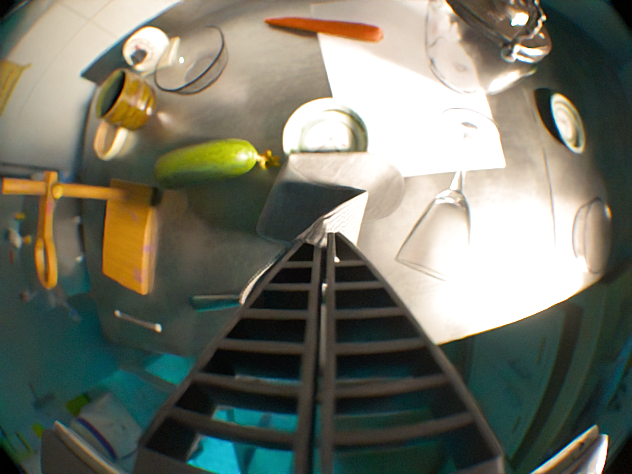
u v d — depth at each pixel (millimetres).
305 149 274
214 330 310
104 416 347
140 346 334
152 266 319
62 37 147
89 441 236
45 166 557
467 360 1031
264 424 909
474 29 129
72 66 243
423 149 265
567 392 250
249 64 287
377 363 55
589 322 245
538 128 237
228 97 293
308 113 265
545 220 244
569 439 225
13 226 446
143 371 620
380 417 1153
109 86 243
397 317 61
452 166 261
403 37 258
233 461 550
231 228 299
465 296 266
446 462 1004
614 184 202
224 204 299
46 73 196
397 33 258
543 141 237
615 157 194
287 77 282
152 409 580
